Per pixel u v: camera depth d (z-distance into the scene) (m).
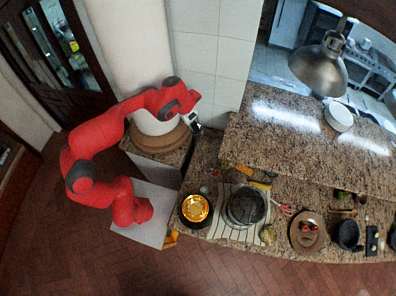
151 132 1.004
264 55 3.337
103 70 0.952
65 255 1.427
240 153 0.785
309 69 0.555
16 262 1.234
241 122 0.882
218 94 0.855
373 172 0.669
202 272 1.405
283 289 1.226
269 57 3.296
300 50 0.602
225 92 0.828
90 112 1.576
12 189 1.576
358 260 0.628
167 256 1.499
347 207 0.833
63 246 1.483
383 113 2.439
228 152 0.791
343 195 0.818
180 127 1.074
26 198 1.773
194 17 0.550
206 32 0.591
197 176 1.025
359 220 0.769
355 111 1.227
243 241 0.811
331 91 0.539
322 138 0.810
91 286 1.270
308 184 0.952
